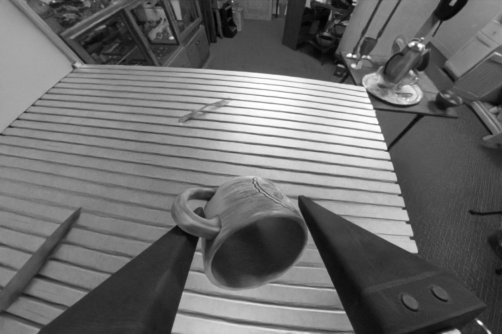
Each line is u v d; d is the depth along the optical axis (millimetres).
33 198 315
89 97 470
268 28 2742
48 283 234
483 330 800
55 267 247
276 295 249
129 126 414
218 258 126
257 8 2787
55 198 307
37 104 450
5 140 376
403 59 637
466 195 1256
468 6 2276
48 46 464
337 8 1645
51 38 464
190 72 548
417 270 50
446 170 1379
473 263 989
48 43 462
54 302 230
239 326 226
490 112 1720
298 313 237
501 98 1740
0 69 369
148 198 320
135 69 553
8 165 339
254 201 102
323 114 462
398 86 810
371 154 398
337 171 369
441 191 1268
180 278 68
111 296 50
